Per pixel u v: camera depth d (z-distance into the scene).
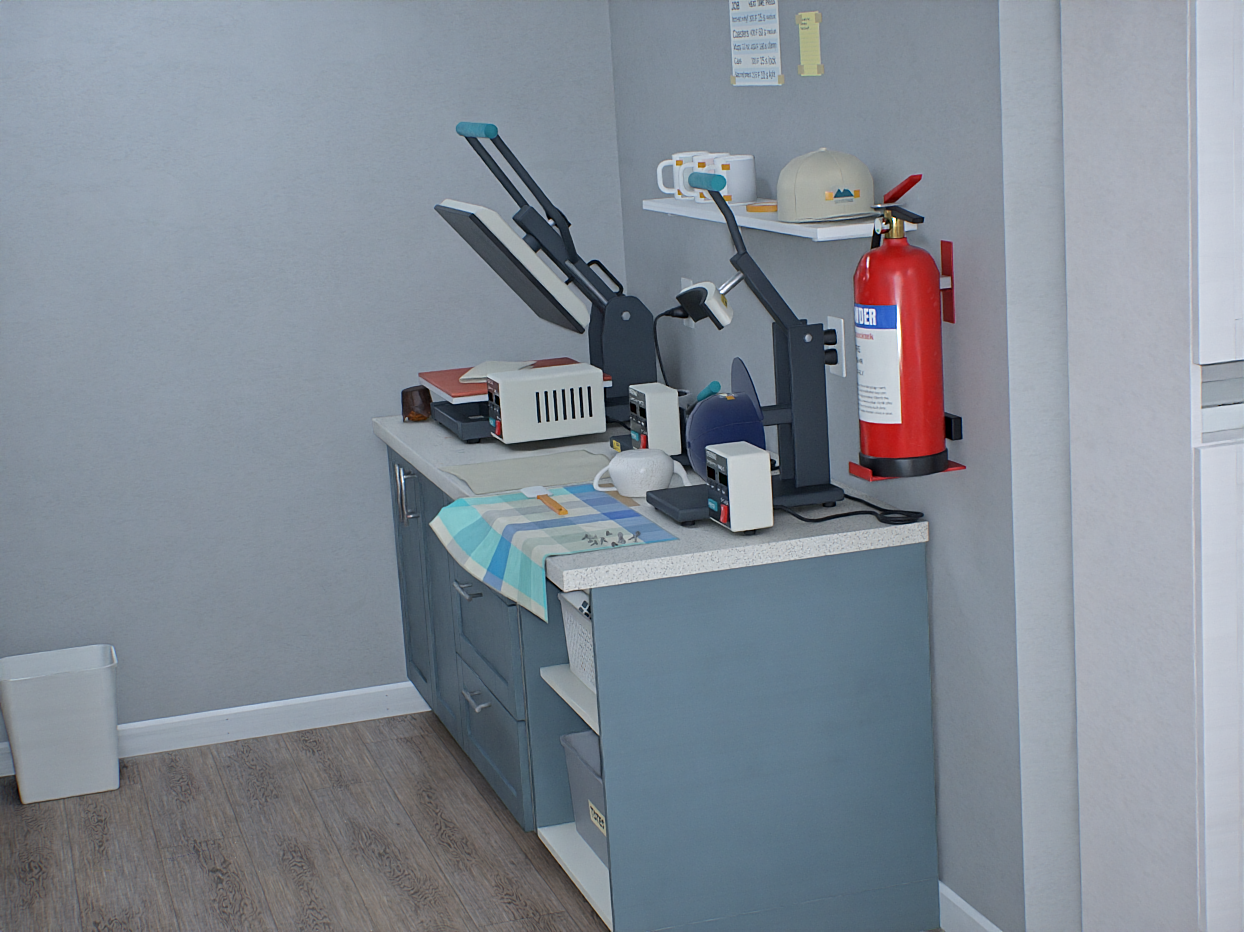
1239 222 3.077
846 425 4.137
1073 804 3.621
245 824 4.740
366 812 4.764
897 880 3.913
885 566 3.797
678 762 3.742
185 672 5.282
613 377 5.037
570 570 3.613
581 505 4.116
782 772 3.806
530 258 4.800
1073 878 3.646
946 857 3.922
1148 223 3.173
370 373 5.292
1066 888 3.646
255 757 5.197
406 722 5.392
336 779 4.997
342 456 5.306
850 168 3.773
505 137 5.292
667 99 4.954
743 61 4.438
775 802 3.812
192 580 5.248
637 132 5.206
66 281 5.039
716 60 4.602
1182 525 3.181
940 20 3.535
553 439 4.843
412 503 5.064
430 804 4.788
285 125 5.128
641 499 4.140
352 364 5.274
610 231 5.413
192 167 5.080
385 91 5.185
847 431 4.136
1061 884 3.641
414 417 5.186
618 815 3.725
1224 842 3.242
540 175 5.334
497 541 3.997
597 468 4.456
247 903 4.290
